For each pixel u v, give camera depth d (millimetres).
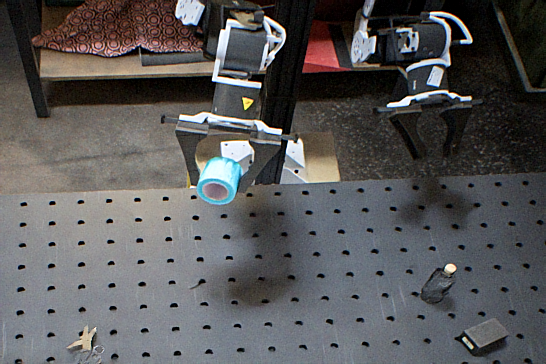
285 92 1473
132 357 1177
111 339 1192
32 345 1186
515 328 1210
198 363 1174
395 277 1255
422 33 1080
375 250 1286
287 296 1235
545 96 2530
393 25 1156
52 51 2406
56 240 1284
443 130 2497
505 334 1168
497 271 1262
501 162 2432
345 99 2561
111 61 2388
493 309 1227
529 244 1290
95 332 1198
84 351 1160
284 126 1580
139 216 1311
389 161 2430
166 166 2411
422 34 1080
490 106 2551
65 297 1229
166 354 1181
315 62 2390
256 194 1337
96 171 2398
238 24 887
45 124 2491
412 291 1242
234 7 926
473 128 2502
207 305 1235
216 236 1292
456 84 2599
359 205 1327
